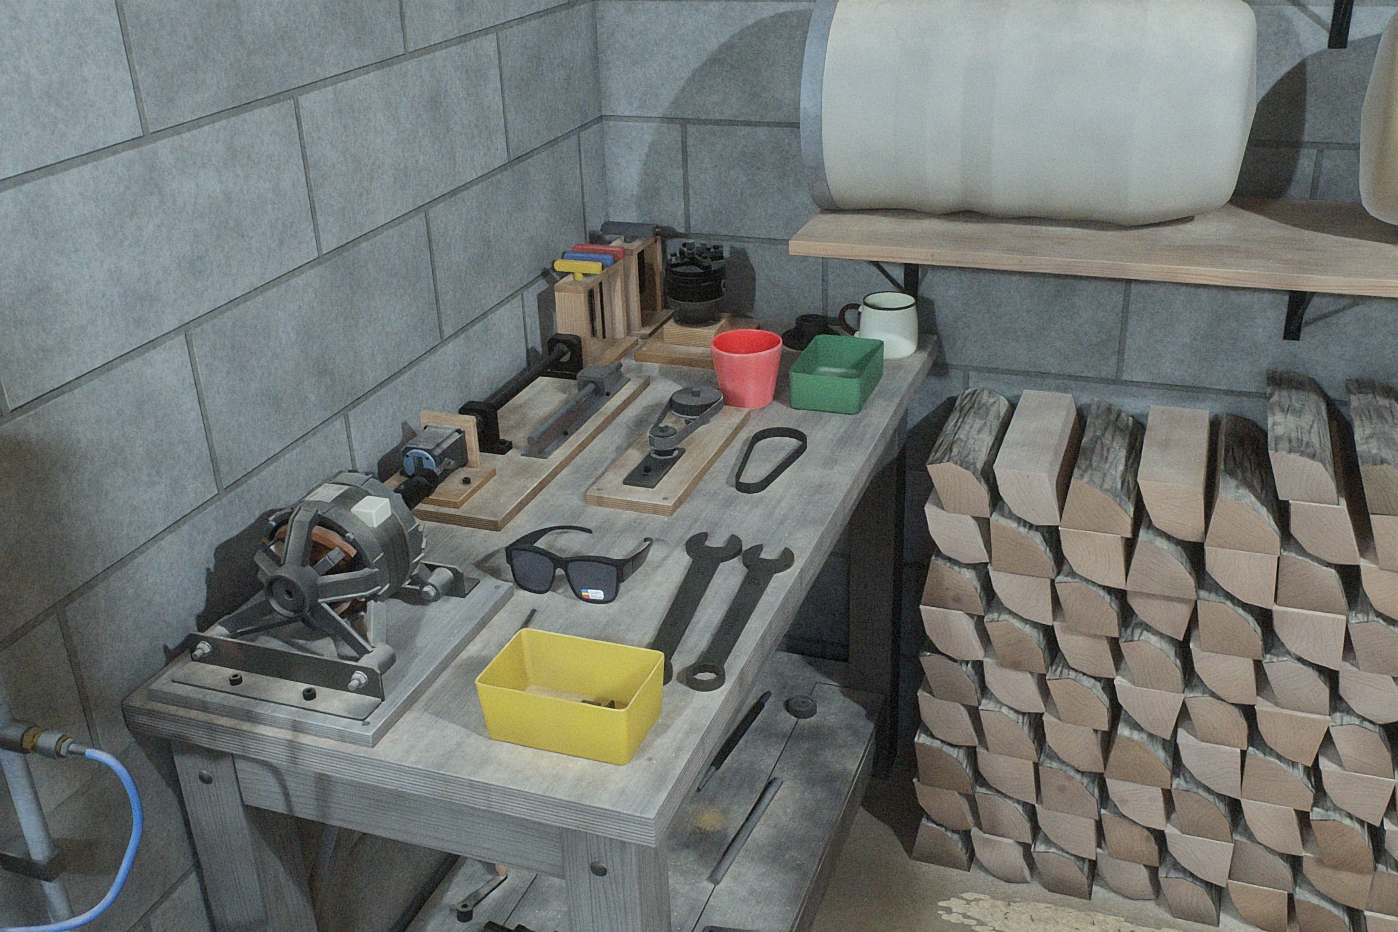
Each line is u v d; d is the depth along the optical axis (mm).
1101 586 2094
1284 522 2043
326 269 1693
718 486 1846
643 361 2270
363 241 1760
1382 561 1907
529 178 2167
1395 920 2135
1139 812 2213
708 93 2311
